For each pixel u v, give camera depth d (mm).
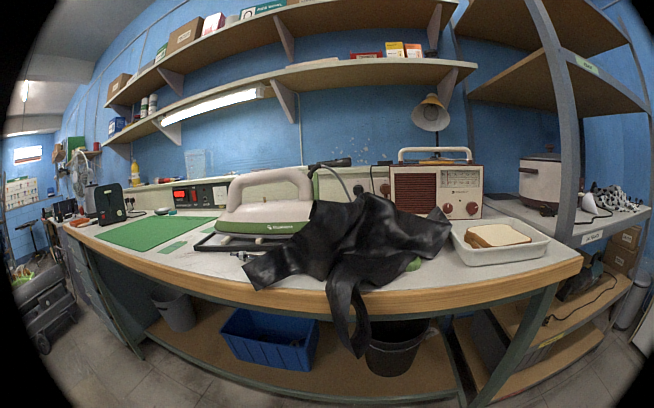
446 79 697
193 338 796
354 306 258
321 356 802
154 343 784
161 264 323
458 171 505
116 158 1143
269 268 285
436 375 614
